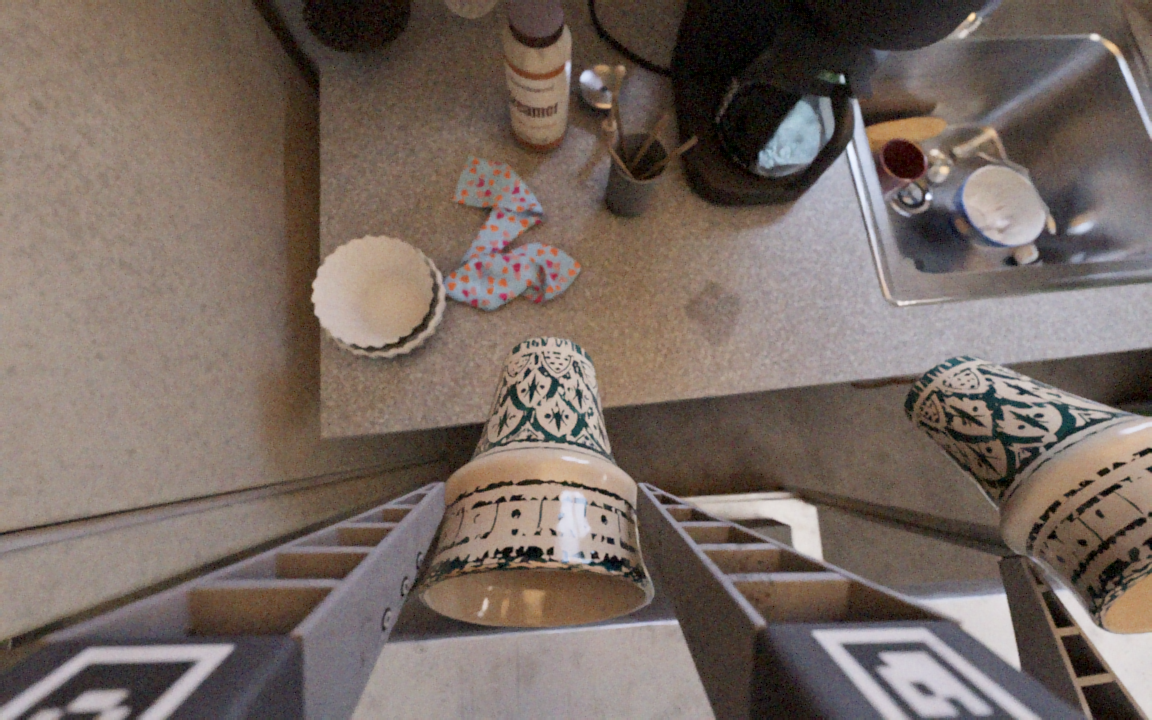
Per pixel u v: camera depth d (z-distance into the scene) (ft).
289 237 1.825
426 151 1.746
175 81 1.293
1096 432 0.498
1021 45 2.129
